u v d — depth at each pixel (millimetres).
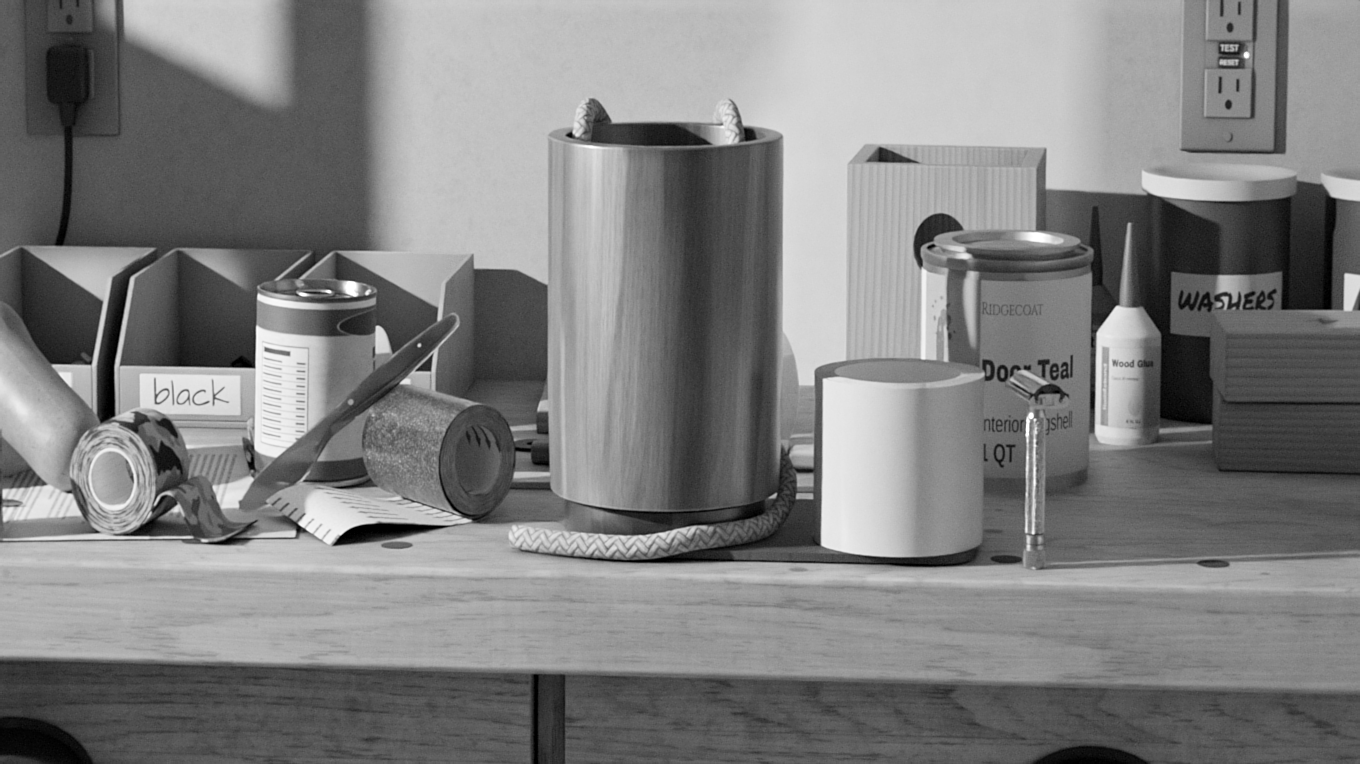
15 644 2096
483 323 2661
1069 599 2042
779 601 2056
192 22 2651
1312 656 2035
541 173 2644
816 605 2055
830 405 2085
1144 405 2424
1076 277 2278
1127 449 2414
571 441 2104
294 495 2191
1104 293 2554
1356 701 2093
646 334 2070
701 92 2627
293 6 2644
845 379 2085
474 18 2634
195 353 2658
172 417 2473
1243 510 2230
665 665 2066
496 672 2077
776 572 2064
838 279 2634
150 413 2168
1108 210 2613
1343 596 2030
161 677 2149
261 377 2284
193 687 2148
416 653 2077
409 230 2657
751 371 2094
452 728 2138
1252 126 2593
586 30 2628
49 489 2269
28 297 2663
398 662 2079
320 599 2078
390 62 2643
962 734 2114
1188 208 2490
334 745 2146
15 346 2274
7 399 2256
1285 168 2548
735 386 2087
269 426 2280
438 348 2466
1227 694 2098
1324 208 2600
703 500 2087
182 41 2654
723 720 2124
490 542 2135
